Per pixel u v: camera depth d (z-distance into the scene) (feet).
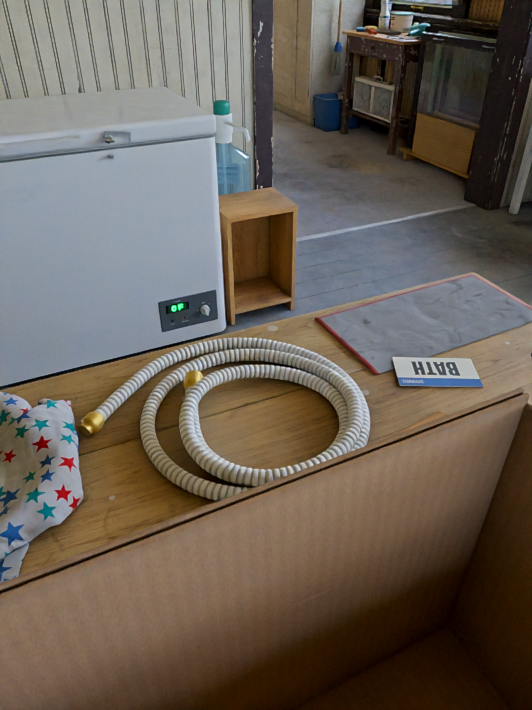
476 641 1.268
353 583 1.014
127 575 0.719
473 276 2.894
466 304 2.663
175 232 6.283
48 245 5.757
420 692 1.244
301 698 1.200
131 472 1.804
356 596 1.049
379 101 14.514
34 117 5.690
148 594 0.760
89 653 0.772
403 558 1.052
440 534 1.070
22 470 1.733
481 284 2.819
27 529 1.560
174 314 6.846
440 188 12.259
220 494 1.665
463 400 2.094
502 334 2.463
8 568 1.511
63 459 1.726
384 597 1.108
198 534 0.740
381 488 0.883
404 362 2.267
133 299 6.507
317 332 2.482
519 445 0.985
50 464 1.709
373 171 13.274
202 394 1.979
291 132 16.354
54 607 0.689
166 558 0.736
